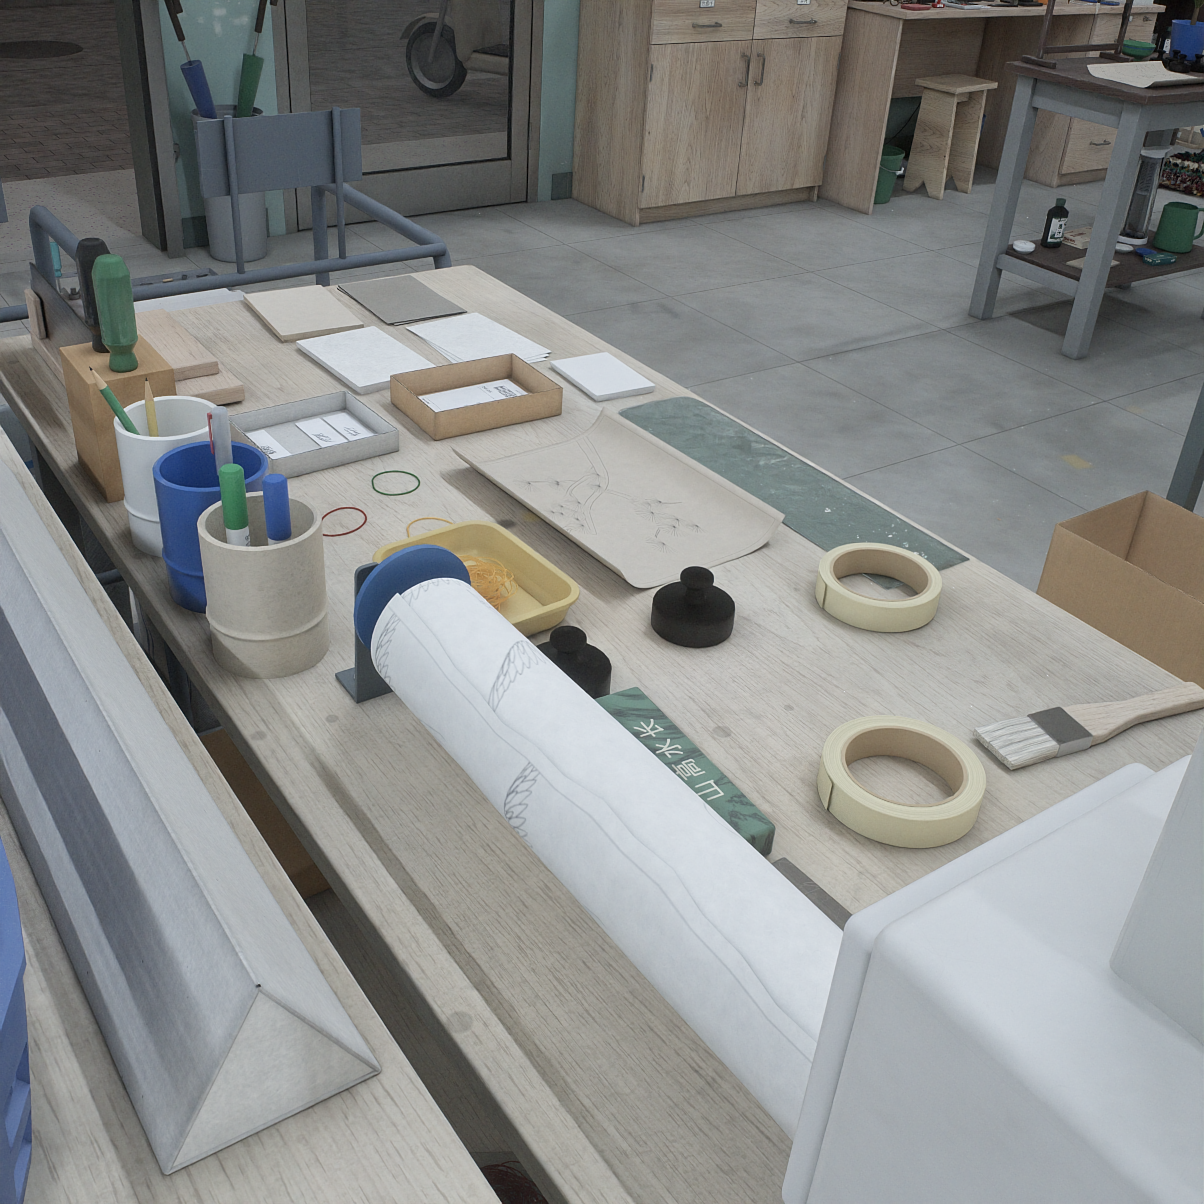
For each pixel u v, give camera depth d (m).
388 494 1.136
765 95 4.643
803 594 1.033
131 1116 0.465
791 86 4.692
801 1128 0.244
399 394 1.280
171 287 1.552
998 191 3.786
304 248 4.206
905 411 3.326
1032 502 2.922
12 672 0.621
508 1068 0.634
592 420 1.296
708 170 4.660
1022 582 2.611
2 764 0.609
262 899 0.533
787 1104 0.536
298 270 1.635
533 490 1.158
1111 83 3.407
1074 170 5.509
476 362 1.338
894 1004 0.203
